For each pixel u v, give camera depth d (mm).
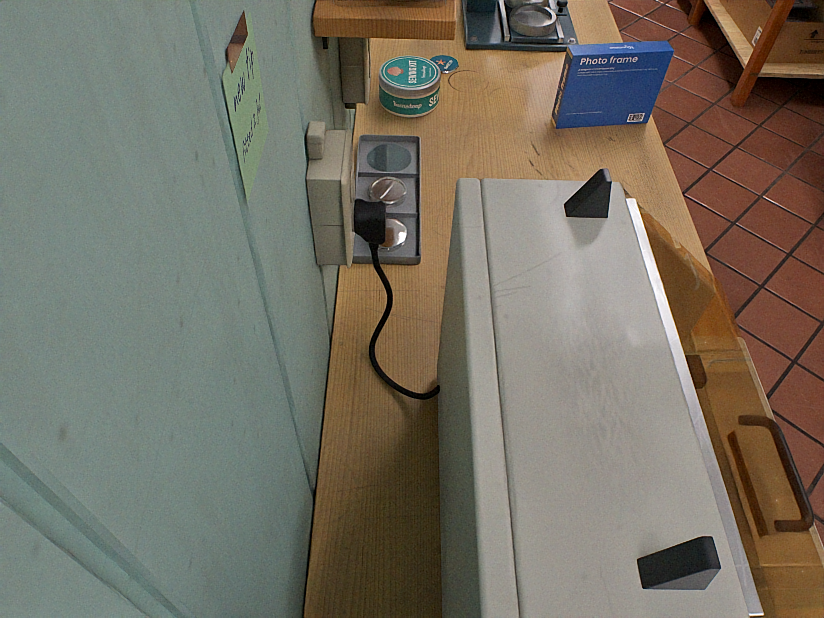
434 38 580
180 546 259
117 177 195
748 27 2646
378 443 707
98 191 183
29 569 151
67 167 165
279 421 471
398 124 1072
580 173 1004
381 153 1017
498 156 1025
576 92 1022
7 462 152
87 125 175
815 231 2177
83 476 177
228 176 319
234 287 335
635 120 1082
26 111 147
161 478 237
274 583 463
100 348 186
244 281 357
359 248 886
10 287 142
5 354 141
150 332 224
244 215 364
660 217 945
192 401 271
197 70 267
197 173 271
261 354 405
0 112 137
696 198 2267
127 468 207
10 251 142
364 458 695
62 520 179
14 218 143
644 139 1063
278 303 456
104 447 190
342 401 739
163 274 235
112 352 194
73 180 169
